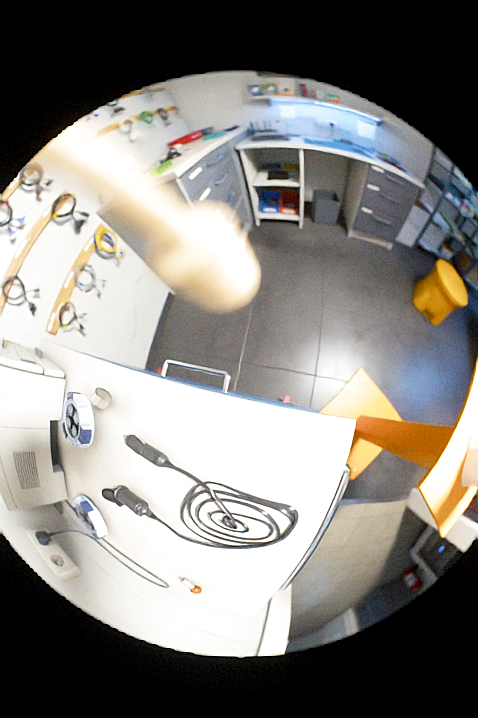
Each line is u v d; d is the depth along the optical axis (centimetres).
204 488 17.3
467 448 11.8
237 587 13.2
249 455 18.1
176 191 42.5
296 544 14.3
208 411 19.9
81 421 19.6
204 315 121.3
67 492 23.2
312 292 108.8
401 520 60.6
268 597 11.5
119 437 21.9
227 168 61.1
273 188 110.3
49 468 19.5
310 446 17.0
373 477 78.3
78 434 19.6
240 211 109.7
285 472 17.0
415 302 87.5
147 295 103.5
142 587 12.7
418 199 53.2
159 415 21.1
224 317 117.8
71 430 21.2
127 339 95.4
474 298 66.7
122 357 93.8
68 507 22.6
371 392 88.9
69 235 38.9
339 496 19.6
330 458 16.3
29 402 17.2
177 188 41.1
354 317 100.1
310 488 16.0
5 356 11.7
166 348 122.8
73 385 26.6
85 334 65.8
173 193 43.4
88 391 25.0
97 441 22.8
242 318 115.0
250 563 14.5
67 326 54.6
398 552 47.3
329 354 99.8
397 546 51.2
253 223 129.6
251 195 98.3
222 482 18.0
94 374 25.3
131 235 66.3
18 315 28.1
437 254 78.6
